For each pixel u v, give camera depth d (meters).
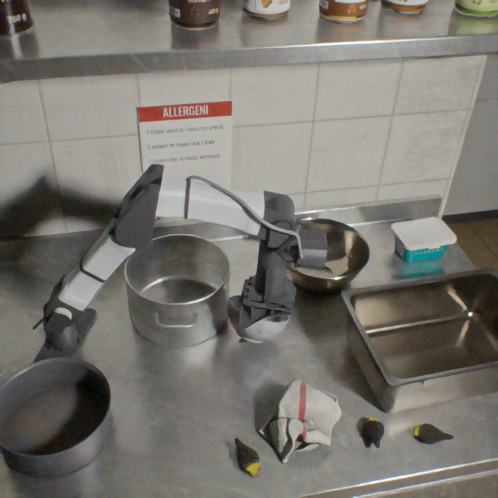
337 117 1.456
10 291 1.407
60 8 1.112
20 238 1.461
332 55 1.036
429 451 1.117
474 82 1.476
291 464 1.088
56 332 1.211
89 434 1.121
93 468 1.071
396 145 1.542
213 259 1.384
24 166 1.364
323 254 1.113
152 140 1.385
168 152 1.412
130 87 1.303
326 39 1.033
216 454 1.099
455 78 1.458
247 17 1.105
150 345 1.293
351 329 1.261
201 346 1.295
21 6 0.987
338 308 1.395
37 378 1.172
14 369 1.233
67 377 1.192
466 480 1.142
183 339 1.273
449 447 1.124
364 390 1.219
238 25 1.072
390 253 1.554
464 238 3.098
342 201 1.618
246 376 1.237
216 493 1.042
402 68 1.411
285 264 1.130
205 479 1.061
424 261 1.533
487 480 1.161
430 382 1.116
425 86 1.454
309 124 1.451
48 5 1.123
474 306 1.377
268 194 1.085
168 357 1.269
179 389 1.207
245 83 1.352
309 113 1.433
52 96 1.279
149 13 1.106
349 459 1.099
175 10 1.029
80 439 1.112
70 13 1.094
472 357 1.292
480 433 1.150
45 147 1.347
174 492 1.041
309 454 1.105
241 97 1.371
